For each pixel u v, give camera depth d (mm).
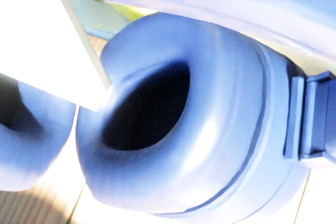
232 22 84
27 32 63
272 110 182
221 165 174
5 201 390
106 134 220
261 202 190
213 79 170
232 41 178
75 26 75
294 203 370
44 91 222
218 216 194
